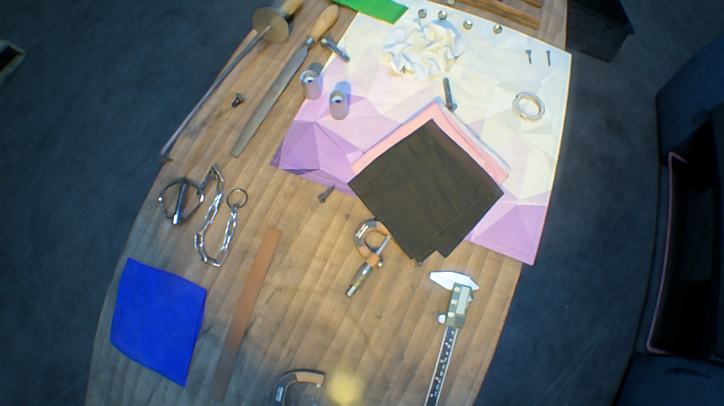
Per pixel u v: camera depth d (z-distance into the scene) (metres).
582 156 1.486
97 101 1.641
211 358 0.443
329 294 0.471
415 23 0.575
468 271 0.478
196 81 1.635
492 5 0.611
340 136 0.540
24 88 1.774
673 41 1.823
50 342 1.208
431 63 0.561
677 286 1.280
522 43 0.599
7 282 1.301
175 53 1.706
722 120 0.835
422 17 0.611
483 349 0.446
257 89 0.572
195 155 0.537
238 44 1.700
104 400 0.407
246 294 0.470
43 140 1.594
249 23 1.747
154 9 1.863
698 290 1.166
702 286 1.141
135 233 0.498
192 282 0.474
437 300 0.467
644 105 1.588
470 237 0.491
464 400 0.425
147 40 1.763
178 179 0.525
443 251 0.484
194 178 0.524
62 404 1.112
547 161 0.525
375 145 0.516
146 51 1.731
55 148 1.564
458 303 0.452
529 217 0.498
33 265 1.336
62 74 1.775
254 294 0.470
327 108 0.556
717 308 0.686
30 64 1.859
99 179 1.484
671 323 1.225
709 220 1.375
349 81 0.571
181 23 1.785
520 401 1.182
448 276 0.472
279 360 0.444
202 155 0.536
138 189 1.462
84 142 1.558
